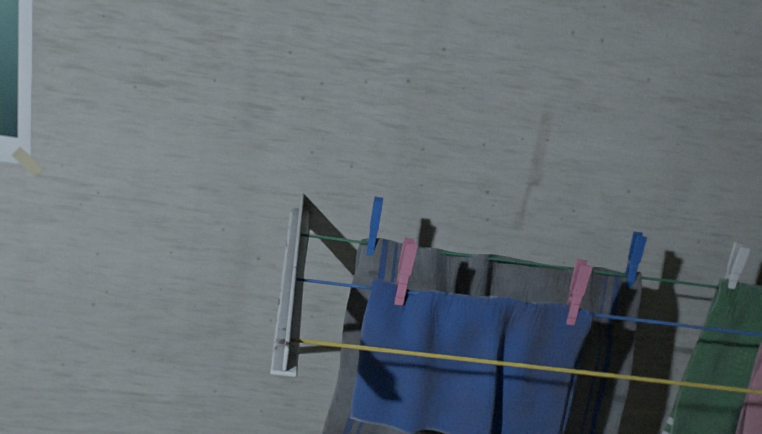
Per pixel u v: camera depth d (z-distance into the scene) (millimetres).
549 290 1024
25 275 1135
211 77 1056
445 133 1100
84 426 1224
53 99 1054
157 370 1199
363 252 1005
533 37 1063
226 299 1166
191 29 1034
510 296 1030
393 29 1049
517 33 1060
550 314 883
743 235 1179
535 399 917
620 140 1118
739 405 1087
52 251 1125
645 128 1115
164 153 1087
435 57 1064
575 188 1139
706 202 1158
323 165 1106
